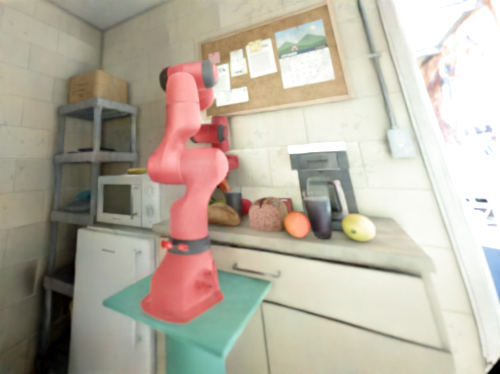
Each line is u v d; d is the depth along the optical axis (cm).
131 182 131.2
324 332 69.8
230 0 168.4
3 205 147.3
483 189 426.8
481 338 86.0
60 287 147.6
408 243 72.1
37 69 179.6
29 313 149.6
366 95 116.5
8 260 144.9
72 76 203.7
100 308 112.3
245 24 158.7
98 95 171.6
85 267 122.3
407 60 110.1
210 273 64.1
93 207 147.1
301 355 71.7
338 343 67.9
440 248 95.6
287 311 75.2
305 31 135.4
